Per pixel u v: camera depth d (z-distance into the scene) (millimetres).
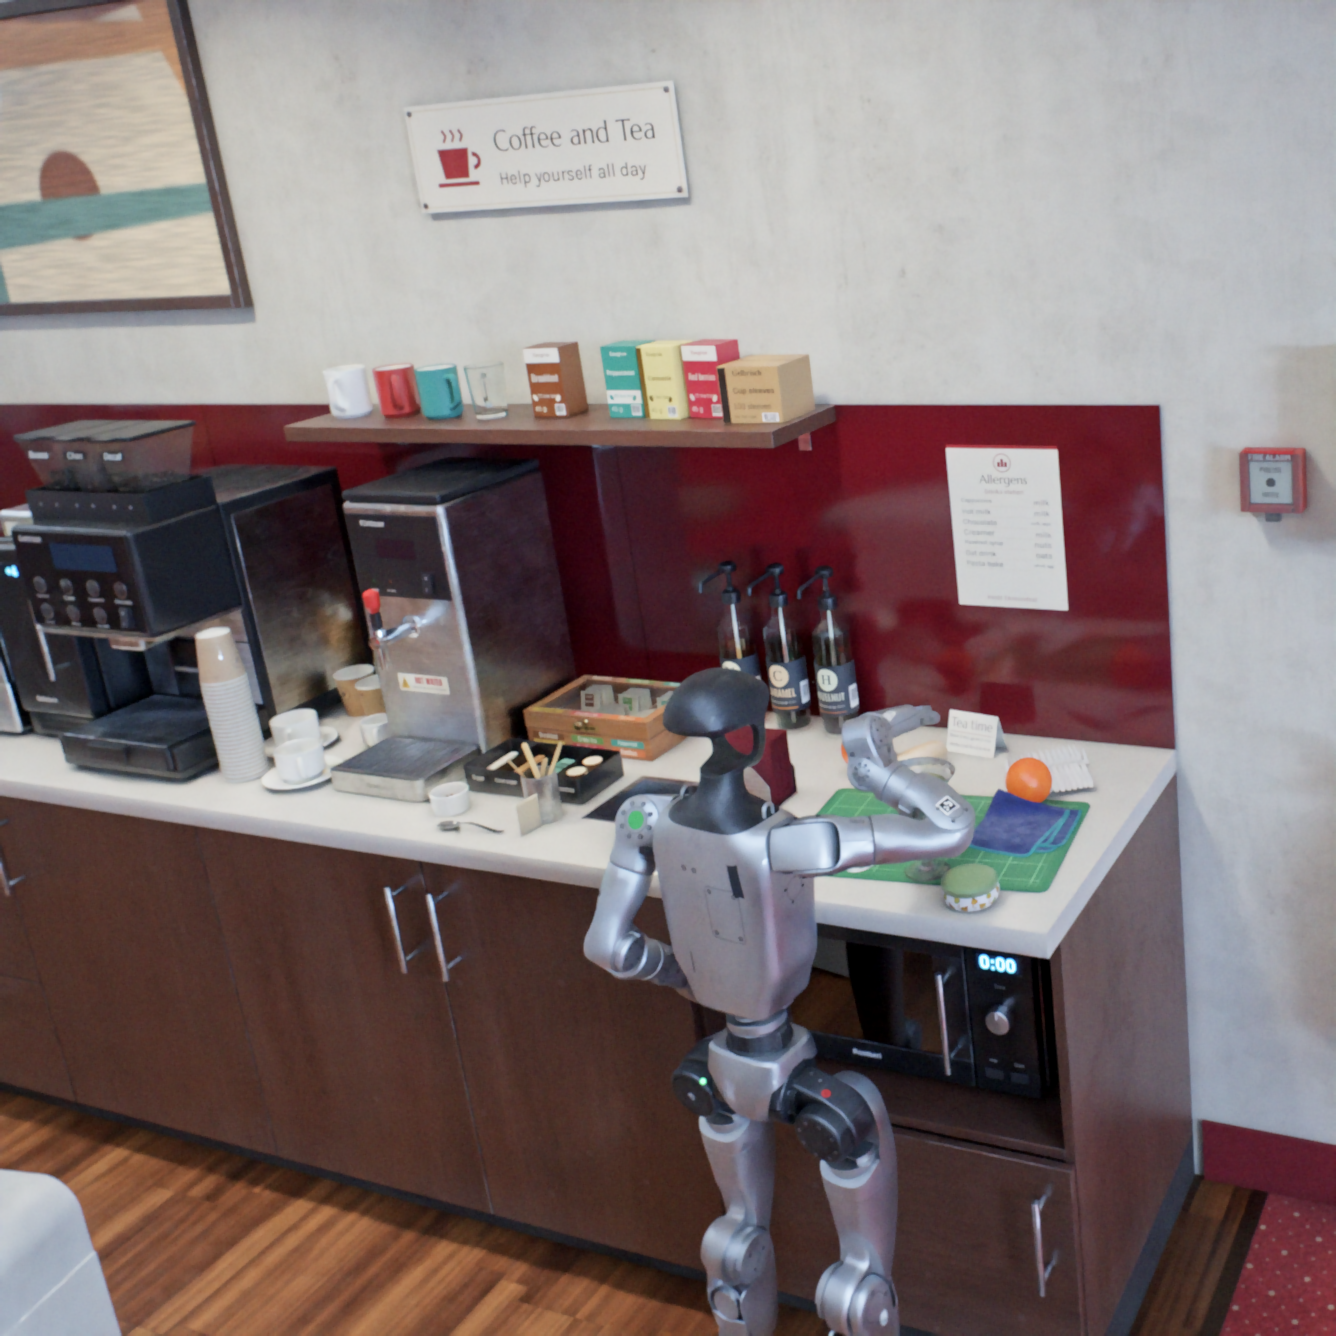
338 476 3172
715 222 2722
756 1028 2105
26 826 3046
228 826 2745
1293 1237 2752
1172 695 2638
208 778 2892
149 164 3200
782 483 2823
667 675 3070
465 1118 2776
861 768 2078
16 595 3045
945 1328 2455
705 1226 2608
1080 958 2247
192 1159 3222
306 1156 3007
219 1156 3225
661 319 2829
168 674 3118
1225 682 2600
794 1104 2116
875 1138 2157
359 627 3241
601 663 3130
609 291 2856
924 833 2011
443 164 2899
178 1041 3062
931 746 2669
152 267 3287
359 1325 2724
